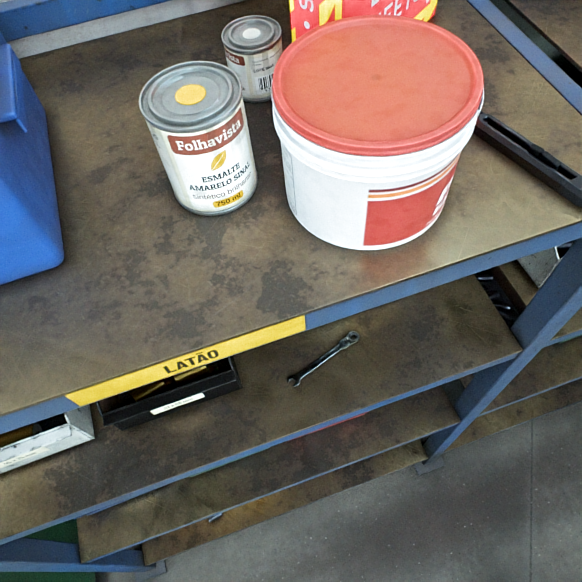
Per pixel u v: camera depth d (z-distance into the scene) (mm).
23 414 459
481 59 648
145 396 816
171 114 450
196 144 452
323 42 460
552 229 501
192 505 1224
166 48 709
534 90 610
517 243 500
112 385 468
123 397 857
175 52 703
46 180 544
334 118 405
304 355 898
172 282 499
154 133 459
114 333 473
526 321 840
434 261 491
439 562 1656
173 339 465
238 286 491
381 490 1783
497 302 1385
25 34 673
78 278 509
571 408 1889
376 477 1677
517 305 1404
